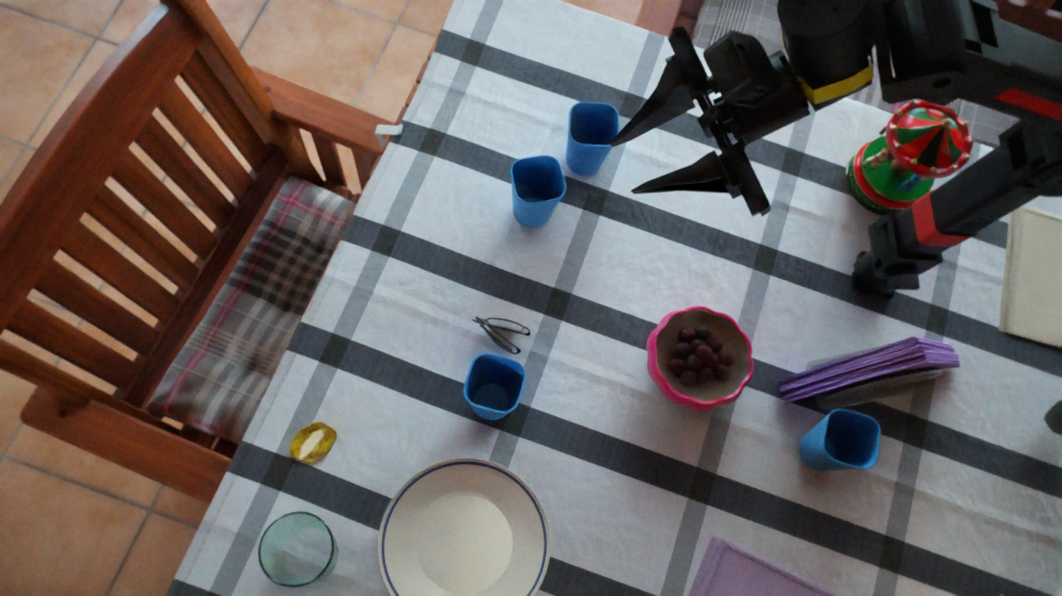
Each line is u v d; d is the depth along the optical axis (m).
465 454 1.014
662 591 0.981
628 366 1.068
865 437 0.990
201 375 1.299
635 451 1.033
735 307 1.107
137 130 1.081
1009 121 1.598
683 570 0.991
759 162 1.182
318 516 0.977
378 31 2.116
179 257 1.246
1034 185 0.852
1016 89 0.657
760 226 1.149
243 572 0.950
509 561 0.972
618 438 1.037
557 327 1.077
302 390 1.023
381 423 1.018
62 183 0.998
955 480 1.055
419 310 1.069
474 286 1.086
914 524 1.032
